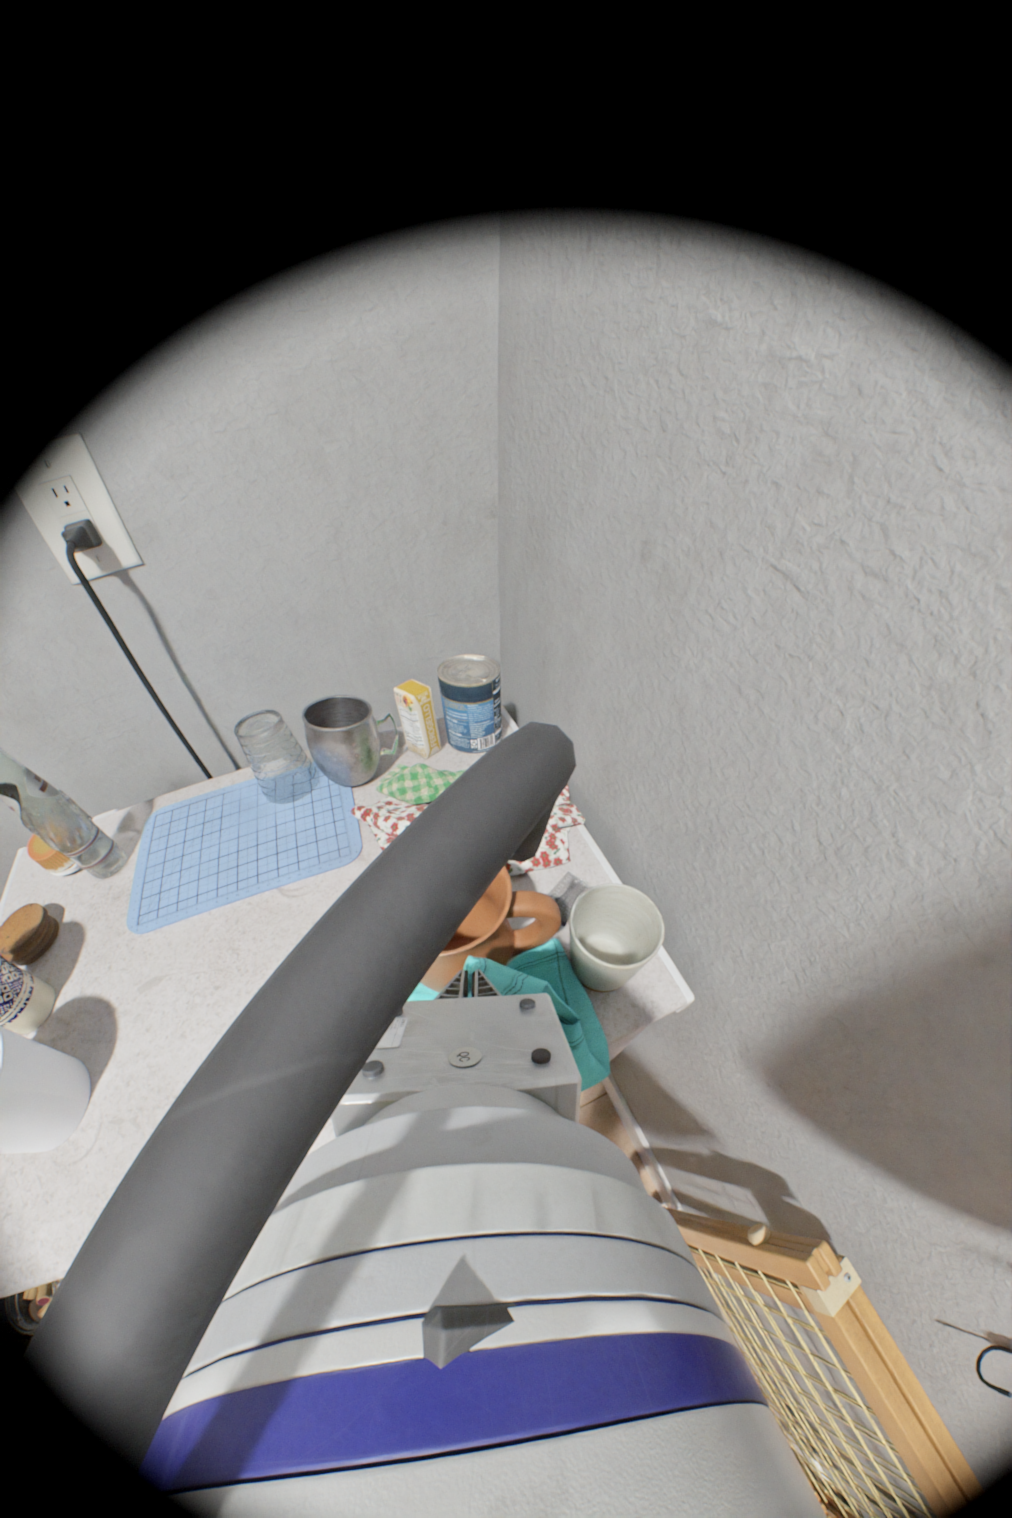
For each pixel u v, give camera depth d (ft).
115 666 1.232
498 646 2.066
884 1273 0.942
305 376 0.869
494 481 1.403
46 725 1.210
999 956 0.535
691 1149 2.042
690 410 0.618
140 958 1.149
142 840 1.388
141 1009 1.066
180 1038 1.045
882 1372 0.796
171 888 1.293
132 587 1.078
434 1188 0.166
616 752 1.413
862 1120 0.906
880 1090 0.832
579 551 1.144
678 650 0.958
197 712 1.562
